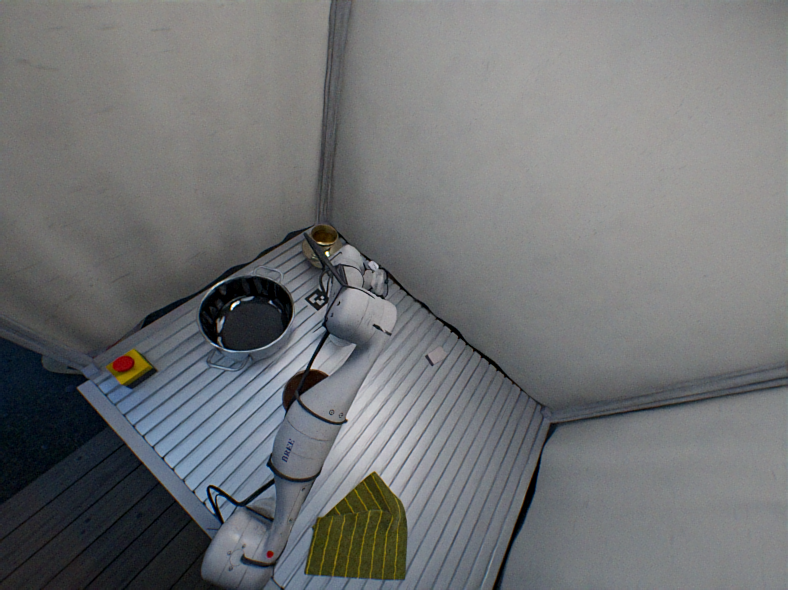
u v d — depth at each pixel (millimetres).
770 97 383
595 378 845
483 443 946
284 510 424
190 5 454
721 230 499
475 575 752
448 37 565
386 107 727
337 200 1086
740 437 542
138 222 626
